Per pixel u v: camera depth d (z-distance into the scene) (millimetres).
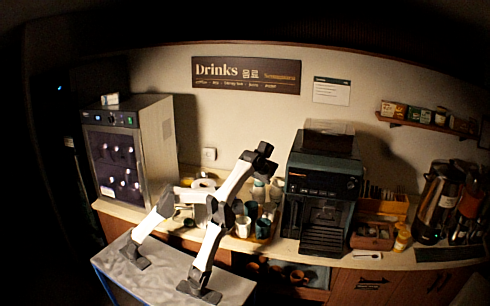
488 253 891
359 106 1448
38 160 1618
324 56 1401
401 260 1101
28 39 1268
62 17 1541
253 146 1745
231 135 1760
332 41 3472
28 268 1807
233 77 1593
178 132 1869
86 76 1382
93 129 1347
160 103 1409
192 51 1610
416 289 1120
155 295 1028
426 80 1244
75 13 1667
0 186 2240
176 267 1200
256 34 3752
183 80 1705
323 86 1468
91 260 1163
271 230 1389
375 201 1324
